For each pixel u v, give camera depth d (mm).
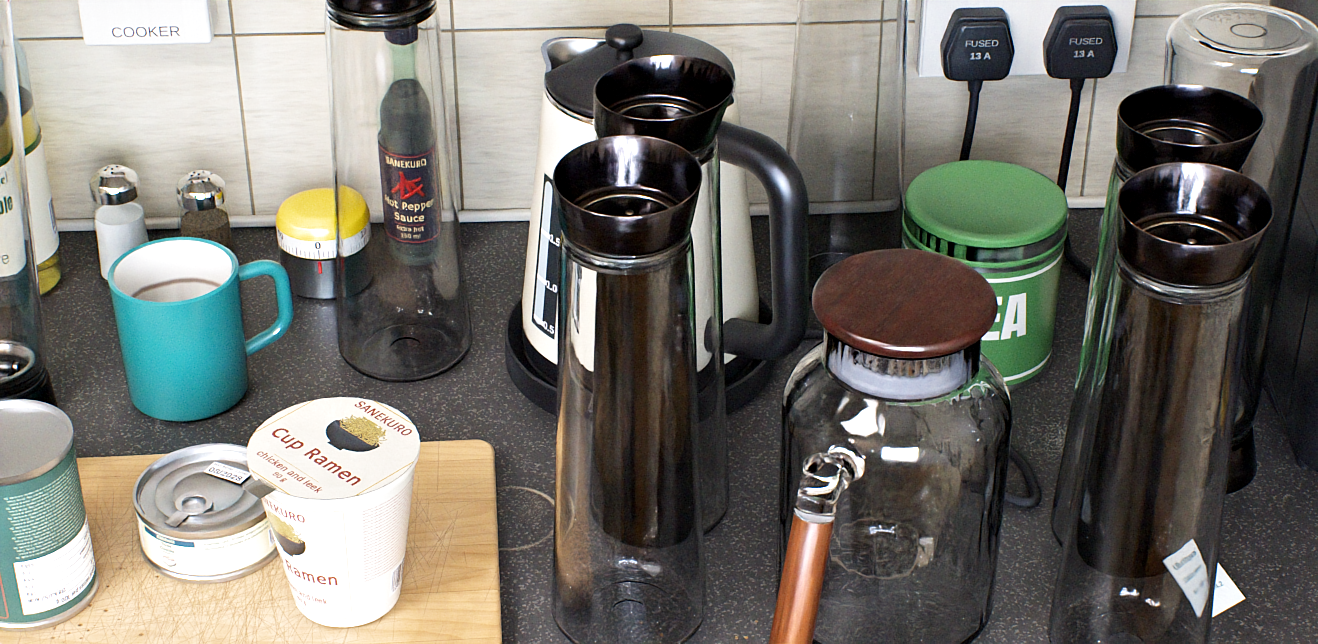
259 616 1349
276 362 1591
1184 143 1287
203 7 1598
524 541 1433
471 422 1534
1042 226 1504
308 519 1277
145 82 1673
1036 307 1532
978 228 1504
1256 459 1492
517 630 1365
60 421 1324
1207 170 1215
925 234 1513
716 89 1310
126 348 1513
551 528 1443
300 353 1599
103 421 1536
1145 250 1172
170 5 1596
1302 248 1448
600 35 1666
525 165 1724
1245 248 1163
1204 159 1239
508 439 1518
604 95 1313
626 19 1660
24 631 1339
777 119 1711
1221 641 1357
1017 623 1370
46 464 1287
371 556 1305
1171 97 1300
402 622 1344
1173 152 1238
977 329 1234
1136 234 1173
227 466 1406
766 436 1521
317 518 1275
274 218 1731
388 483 1274
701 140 1280
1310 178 1427
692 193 1223
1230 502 1463
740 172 1493
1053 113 1717
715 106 1267
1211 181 1216
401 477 1282
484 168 1724
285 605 1357
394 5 1418
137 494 1385
